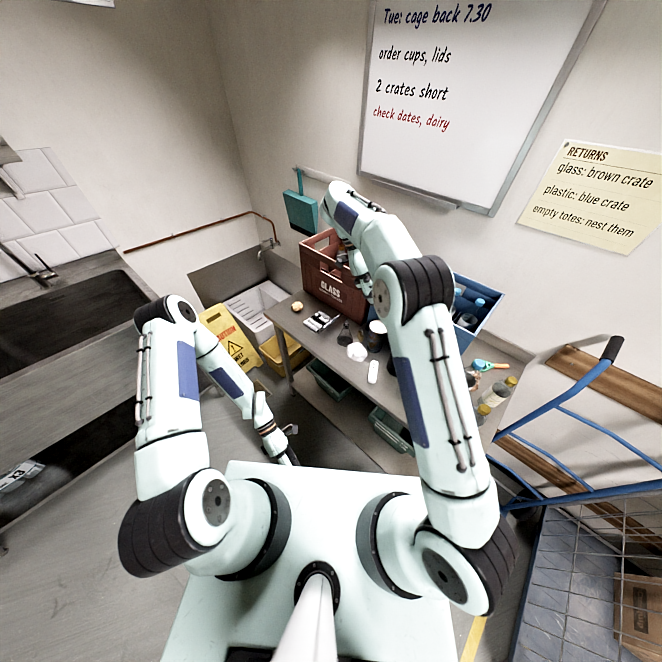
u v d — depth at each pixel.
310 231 1.428
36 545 1.228
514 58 0.600
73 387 1.007
